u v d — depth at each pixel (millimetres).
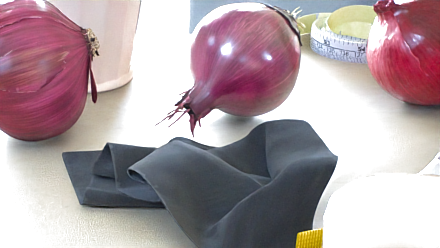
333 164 568
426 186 445
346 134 693
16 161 627
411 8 709
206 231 568
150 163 579
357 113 723
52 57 610
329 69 789
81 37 635
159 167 578
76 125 675
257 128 651
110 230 567
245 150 638
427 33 698
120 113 696
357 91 757
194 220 571
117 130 673
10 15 613
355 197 433
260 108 681
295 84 690
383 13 716
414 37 700
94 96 647
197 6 2381
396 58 707
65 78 616
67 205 587
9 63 606
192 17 2404
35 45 608
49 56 609
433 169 622
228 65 663
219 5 2334
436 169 621
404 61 705
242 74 663
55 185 606
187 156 589
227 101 673
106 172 608
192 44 684
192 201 577
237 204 555
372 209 442
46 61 608
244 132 684
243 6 677
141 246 556
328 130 696
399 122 716
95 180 608
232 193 585
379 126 708
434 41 697
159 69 765
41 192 597
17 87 608
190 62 686
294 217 565
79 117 648
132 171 589
